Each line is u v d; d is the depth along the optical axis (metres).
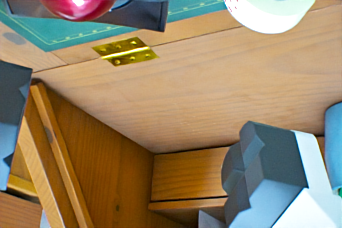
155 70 0.504
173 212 0.708
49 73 0.525
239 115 0.592
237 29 0.429
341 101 0.542
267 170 0.101
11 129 0.088
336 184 0.518
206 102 0.565
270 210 0.106
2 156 0.093
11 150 0.092
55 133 0.547
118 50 0.472
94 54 0.483
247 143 0.110
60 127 0.570
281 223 0.107
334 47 0.445
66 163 0.556
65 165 0.554
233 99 0.554
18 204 0.896
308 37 0.433
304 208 0.101
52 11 0.316
